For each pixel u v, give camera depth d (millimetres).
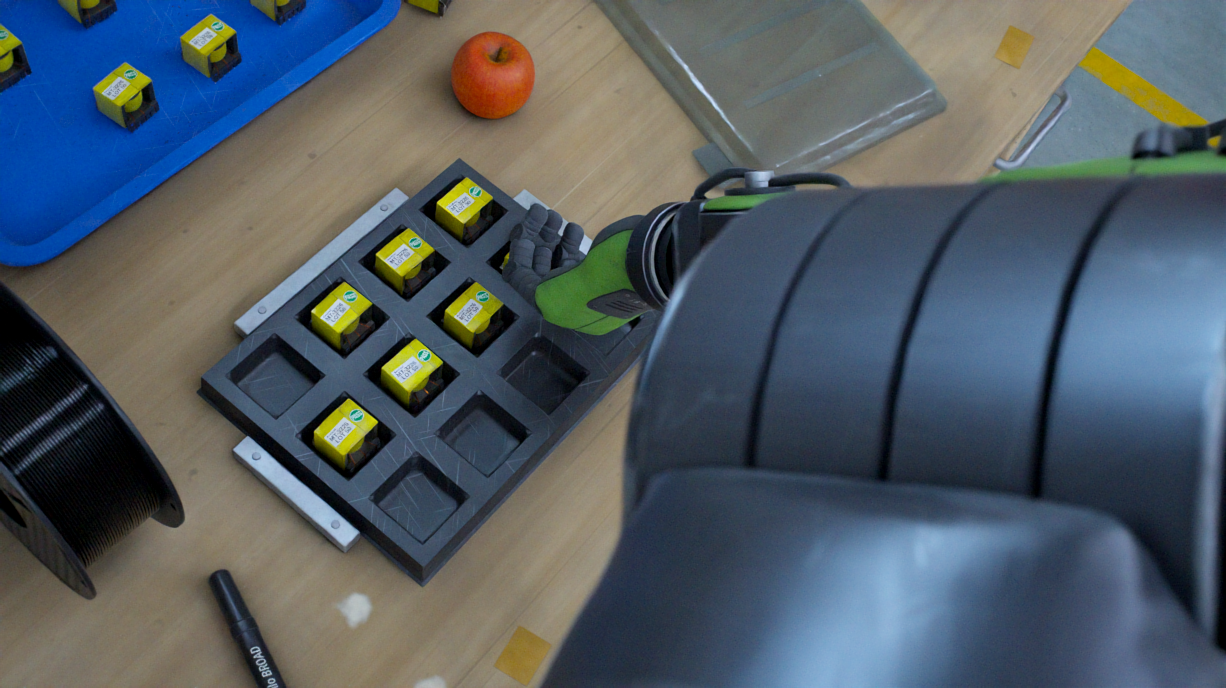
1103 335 172
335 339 924
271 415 891
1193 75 2347
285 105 1043
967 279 189
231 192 997
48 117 1003
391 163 1031
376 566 874
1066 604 153
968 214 201
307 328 927
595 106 1088
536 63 1101
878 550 161
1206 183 188
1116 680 149
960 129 1135
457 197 981
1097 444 167
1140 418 165
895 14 1190
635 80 1108
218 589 838
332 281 947
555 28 1123
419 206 988
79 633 826
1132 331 170
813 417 192
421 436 899
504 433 931
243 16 1077
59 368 712
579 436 942
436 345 934
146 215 977
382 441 914
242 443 889
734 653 158
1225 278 168
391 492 897
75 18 1038
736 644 158
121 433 726
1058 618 153
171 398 910
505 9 1125
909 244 200
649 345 221
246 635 826
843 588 158
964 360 182
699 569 171
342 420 881
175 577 851
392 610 862
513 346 943
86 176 983
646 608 172
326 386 907
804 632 156
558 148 1062
